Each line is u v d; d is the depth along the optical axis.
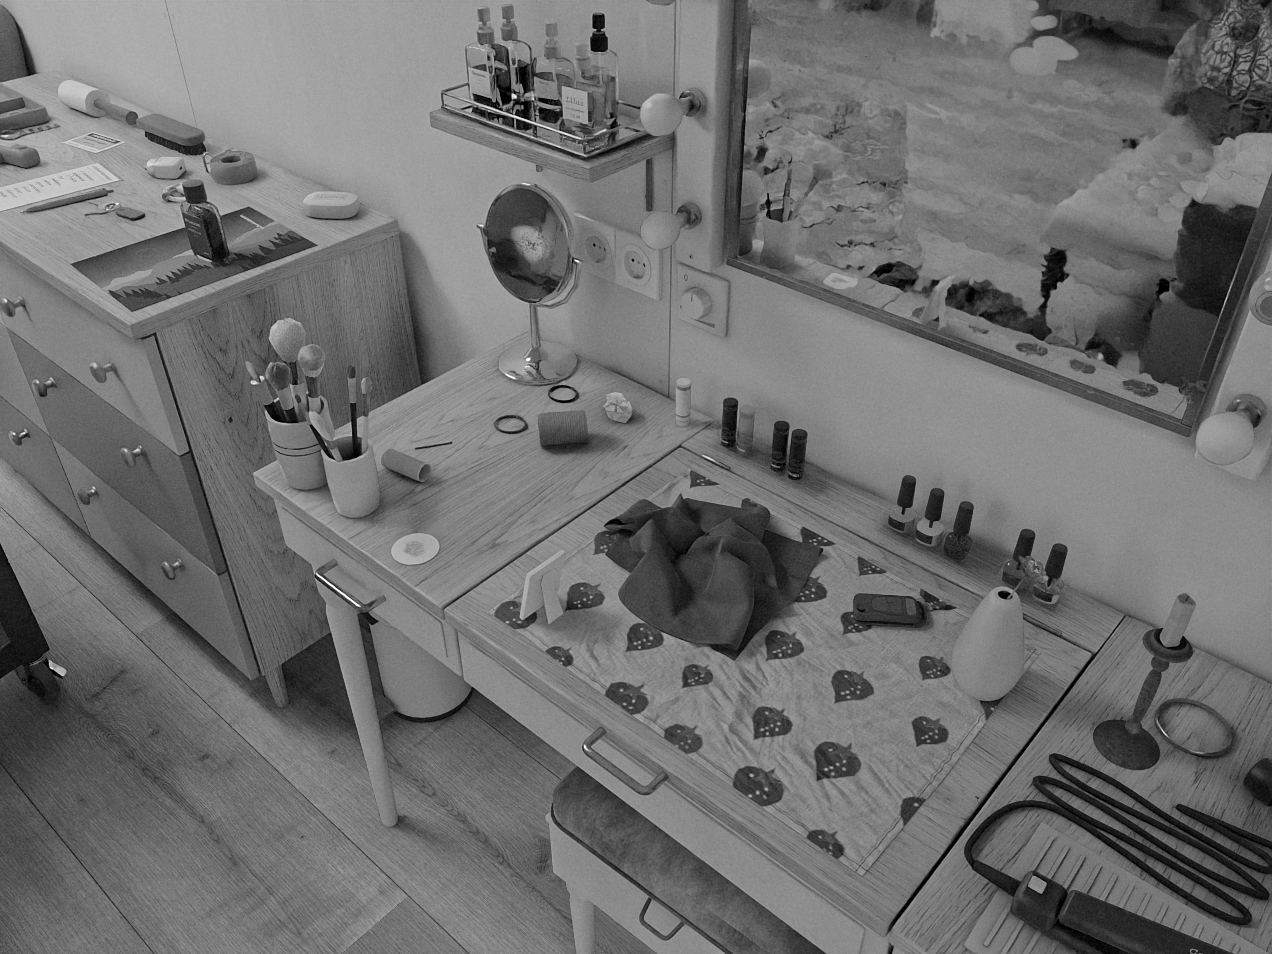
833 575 1.218
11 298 1.841
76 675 2.122
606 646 1.133
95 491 2.043
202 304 1.552
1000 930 0.878
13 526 2.485
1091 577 1.192
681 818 1.058
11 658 1.921
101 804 1.884
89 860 1.797
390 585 1.278
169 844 1.820
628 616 1.168
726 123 1.232
